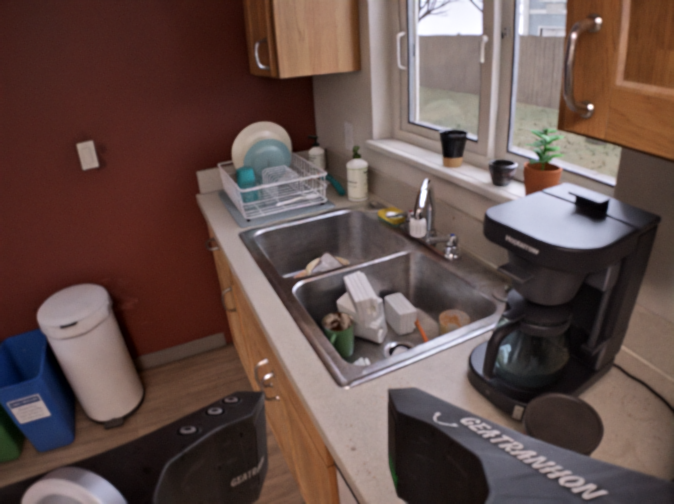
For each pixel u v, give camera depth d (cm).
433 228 121.0
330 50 143.1
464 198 118.5
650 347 72.1
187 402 193.1
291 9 131.5
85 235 176.3
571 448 45.0
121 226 182.3
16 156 150.0
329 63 145.0
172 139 177.5
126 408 182.2
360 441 65.2
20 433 165.8
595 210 61.4
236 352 225.1
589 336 67.4
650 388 66.9
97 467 7.1
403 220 136.5
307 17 134.9
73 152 160.7
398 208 149.2
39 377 149.1
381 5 136.7
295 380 78.4
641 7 34.0
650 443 57.3
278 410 127.2
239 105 184.2
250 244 130.7
